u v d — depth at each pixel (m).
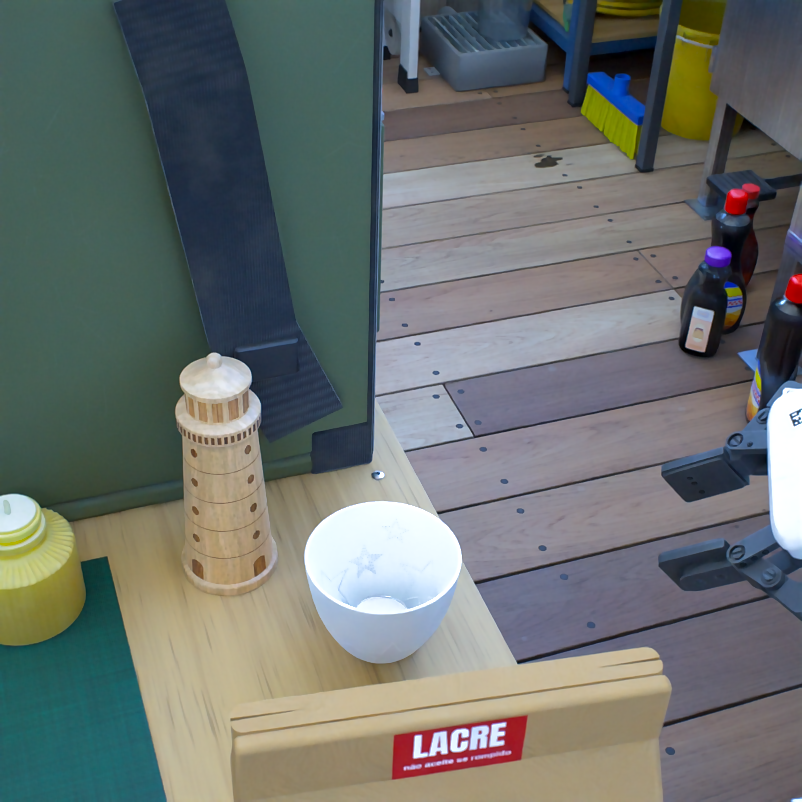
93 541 0.883
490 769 0.507
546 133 2.677
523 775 0.510
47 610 0.792
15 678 0.782
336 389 0.902
